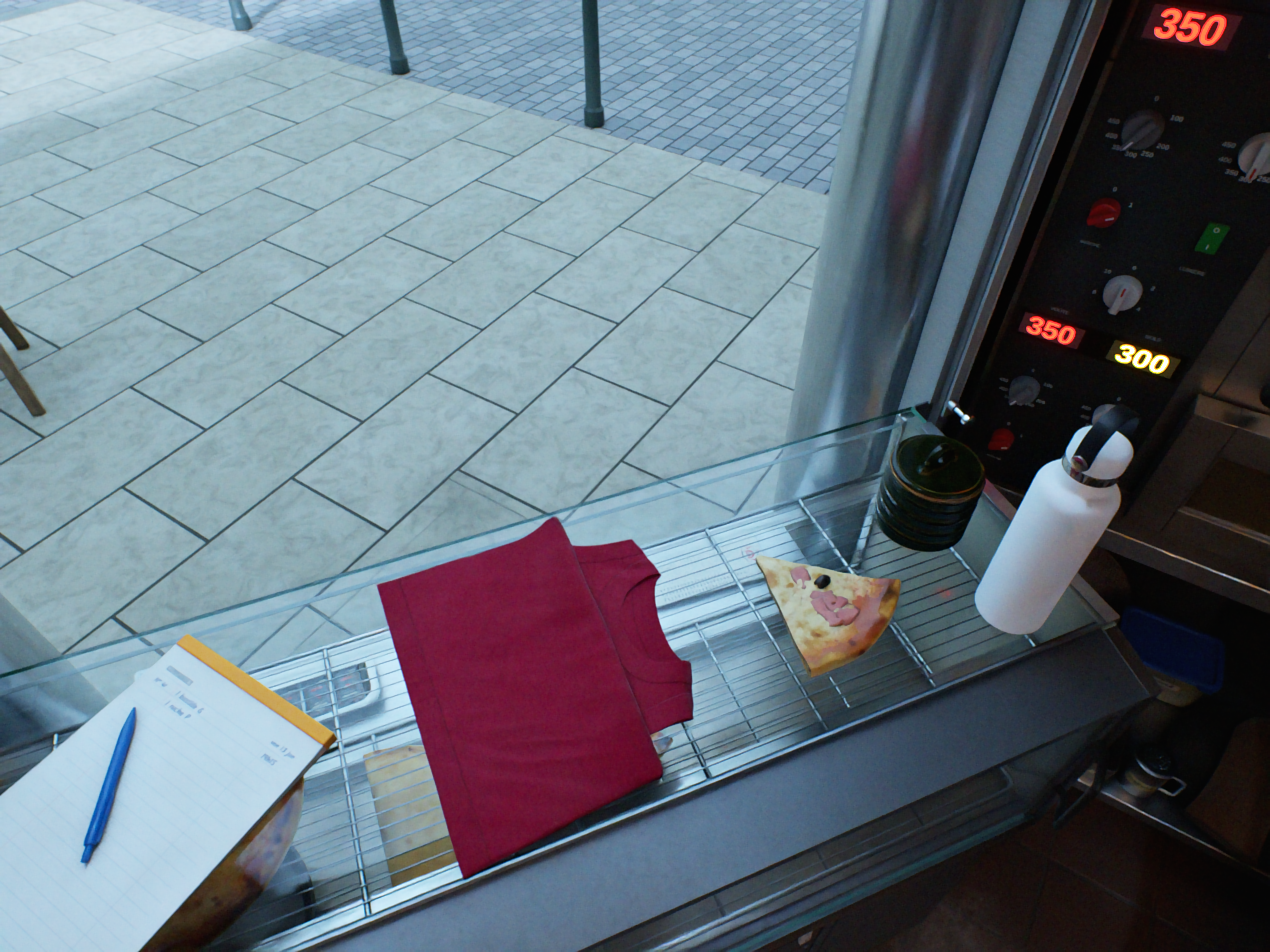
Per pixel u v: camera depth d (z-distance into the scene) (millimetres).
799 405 1325
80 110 4407
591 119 4242
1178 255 914
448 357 2920
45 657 1064
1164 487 1054
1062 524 725
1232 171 839
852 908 1016
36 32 5248
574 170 3934
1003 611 832
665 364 2893
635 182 3849
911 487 865
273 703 779
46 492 2458
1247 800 1516
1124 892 1687
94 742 756
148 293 3196
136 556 2289
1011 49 832
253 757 746
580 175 3898
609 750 748
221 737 759
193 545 2317
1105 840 1759
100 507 2416
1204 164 848
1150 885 1697
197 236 3498
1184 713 1659
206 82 4694
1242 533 1037
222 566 2265
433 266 3334
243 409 2721
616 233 3518
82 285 3234
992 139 888
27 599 2188
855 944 1384
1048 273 1004
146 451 2581
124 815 709
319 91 4608
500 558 912
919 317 1087
